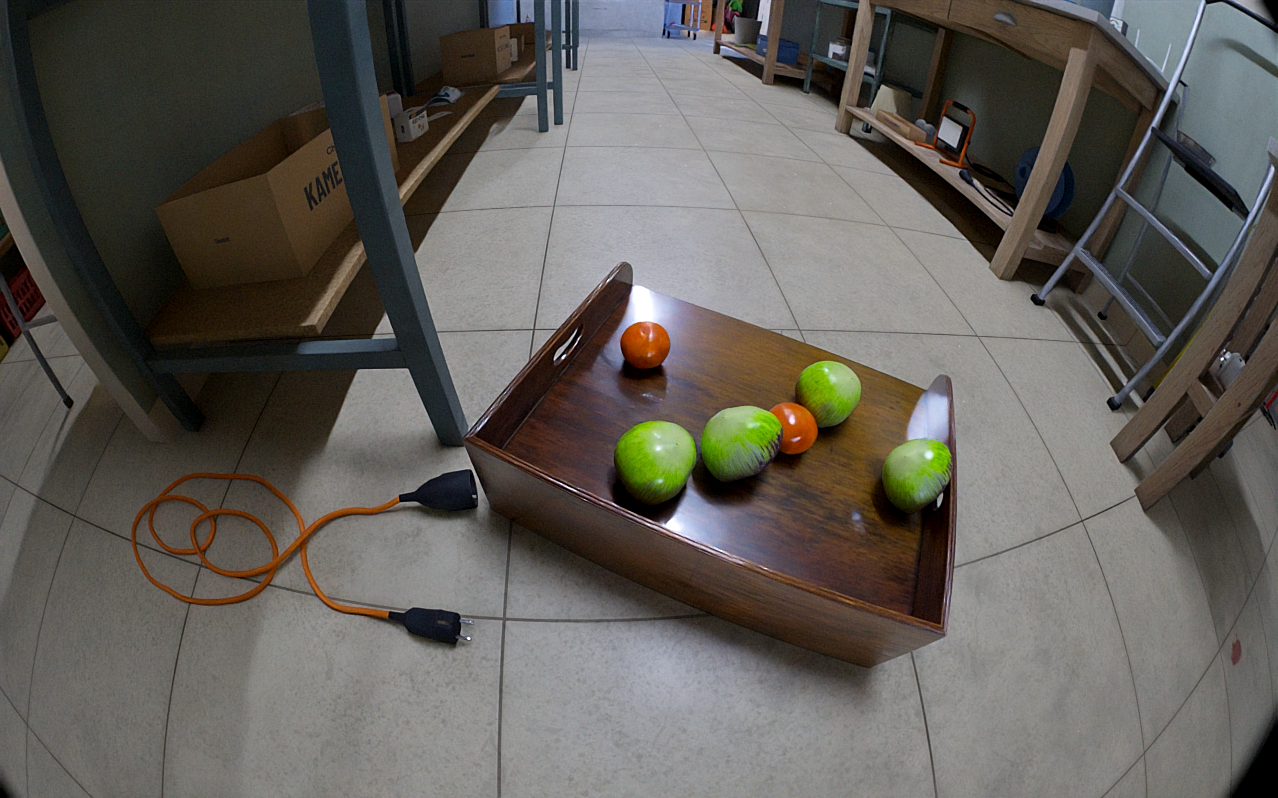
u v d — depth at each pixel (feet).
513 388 1.586
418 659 1.349
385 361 1.626
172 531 1.496
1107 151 2.652
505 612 1.511
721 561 1.183
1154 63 1.494
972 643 1.326
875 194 4.343
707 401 1.824
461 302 2.735
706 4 19.725
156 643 1.089
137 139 1.319
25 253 0.766
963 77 4.794
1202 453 1.121
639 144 4.826
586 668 1.383
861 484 1.554
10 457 1.397
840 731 1.175
